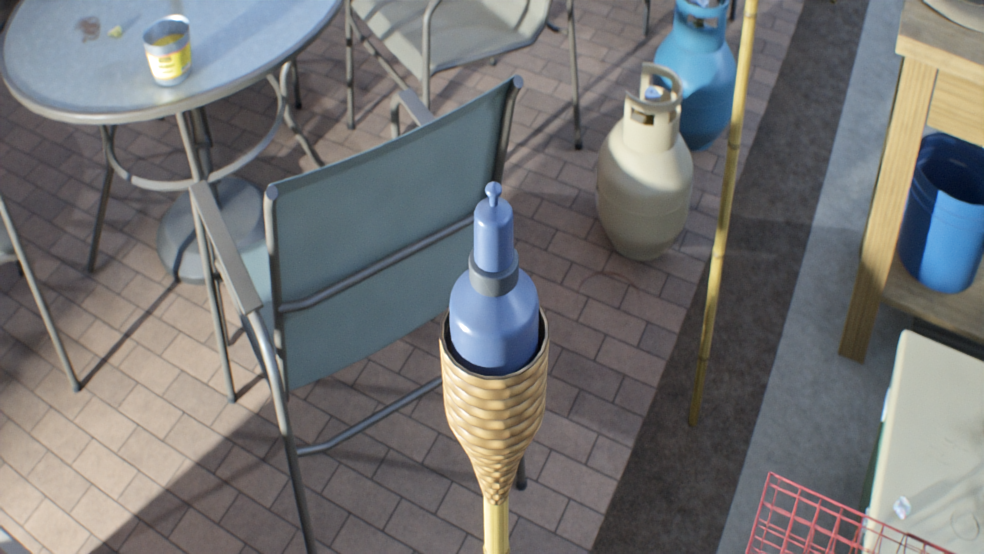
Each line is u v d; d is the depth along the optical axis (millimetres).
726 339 2688
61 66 2289
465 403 853
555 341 2688
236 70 2238
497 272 807
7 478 2344
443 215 1864
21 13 2506
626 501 2323
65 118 2144
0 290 2838
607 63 3681
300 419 2499
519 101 3500
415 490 2349
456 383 848
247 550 2225
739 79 1925
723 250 2165
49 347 2670
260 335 1787
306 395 2555
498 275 806
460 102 3498
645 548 2231
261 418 2500
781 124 3413
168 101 2156
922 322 2726
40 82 2241
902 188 2292
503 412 848
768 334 2699
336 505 2317
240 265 1886
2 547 1503
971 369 2027
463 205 1892
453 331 843
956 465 1849
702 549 2225
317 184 1576
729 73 3129
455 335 840
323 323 1856
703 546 2231
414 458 2415
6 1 3991
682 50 3112
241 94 3563
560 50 3746
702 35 3054
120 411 2510
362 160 1592
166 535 2246
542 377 863
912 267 2570
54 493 2318
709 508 2304
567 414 2510
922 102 2155
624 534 2259
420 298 2012
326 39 3826
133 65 2274
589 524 2280
